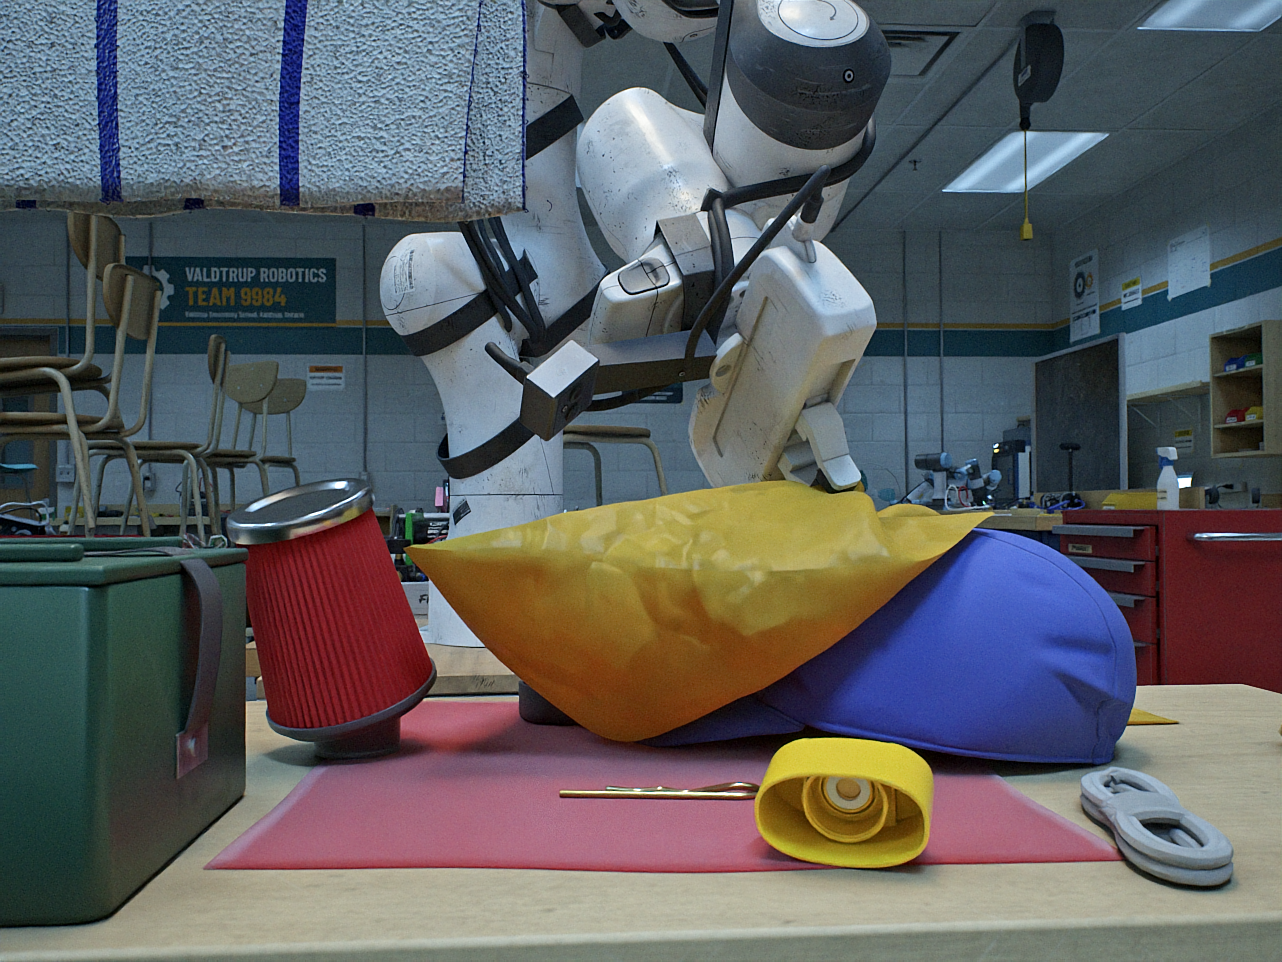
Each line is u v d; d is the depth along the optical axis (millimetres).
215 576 476
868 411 8223
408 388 8001
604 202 753
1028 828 458
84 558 419
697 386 8141
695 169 737
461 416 1092
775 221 602
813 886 392
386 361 7994
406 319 1053
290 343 7951
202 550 500
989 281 8302
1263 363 5392
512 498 1083
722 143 756
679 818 476
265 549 558
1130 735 648
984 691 540
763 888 390
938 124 5920
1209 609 2962
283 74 530
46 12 520
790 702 591
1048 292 8331
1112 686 551
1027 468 7578
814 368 626
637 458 8103
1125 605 3044
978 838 445
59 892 357
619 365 676
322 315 7965
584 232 1139
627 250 747
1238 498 6068
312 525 553
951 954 356
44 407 7935
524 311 1073
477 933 350
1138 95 5593
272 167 530
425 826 467
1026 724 540
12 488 7907
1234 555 2969
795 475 689
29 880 356
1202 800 503
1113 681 554
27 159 521
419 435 8000
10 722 357
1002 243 8313
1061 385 6174
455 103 532
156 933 352
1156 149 6441
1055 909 368
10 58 519
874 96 701
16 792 356
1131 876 400
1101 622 556
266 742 643
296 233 7967
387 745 603
